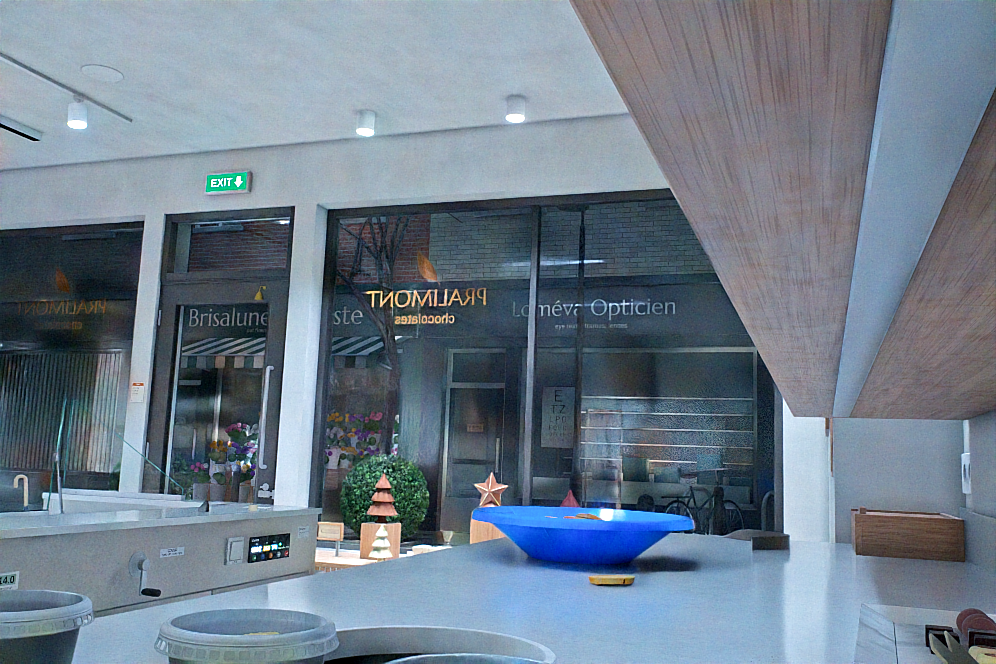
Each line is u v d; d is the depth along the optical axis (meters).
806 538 4.431
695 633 0.834
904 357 0.860
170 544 2.520
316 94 4.960
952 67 0.241
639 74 0.261
